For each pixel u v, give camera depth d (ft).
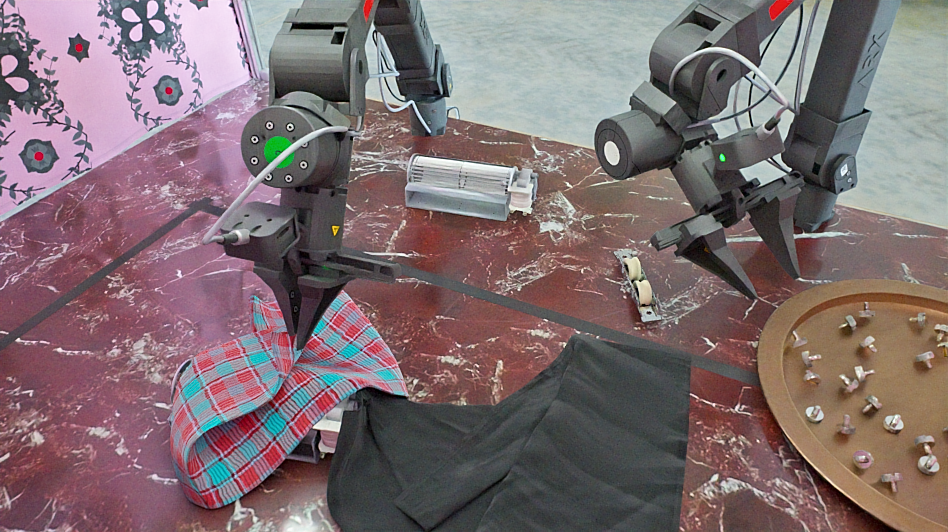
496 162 3.331
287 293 1.942
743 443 2.044
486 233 2.880
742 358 2.311
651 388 2.208
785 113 9.591
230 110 3.800
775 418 2.047
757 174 8.349
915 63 10.876
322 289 1.885
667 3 13.214
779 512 1.868
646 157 2.041
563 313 2.493
